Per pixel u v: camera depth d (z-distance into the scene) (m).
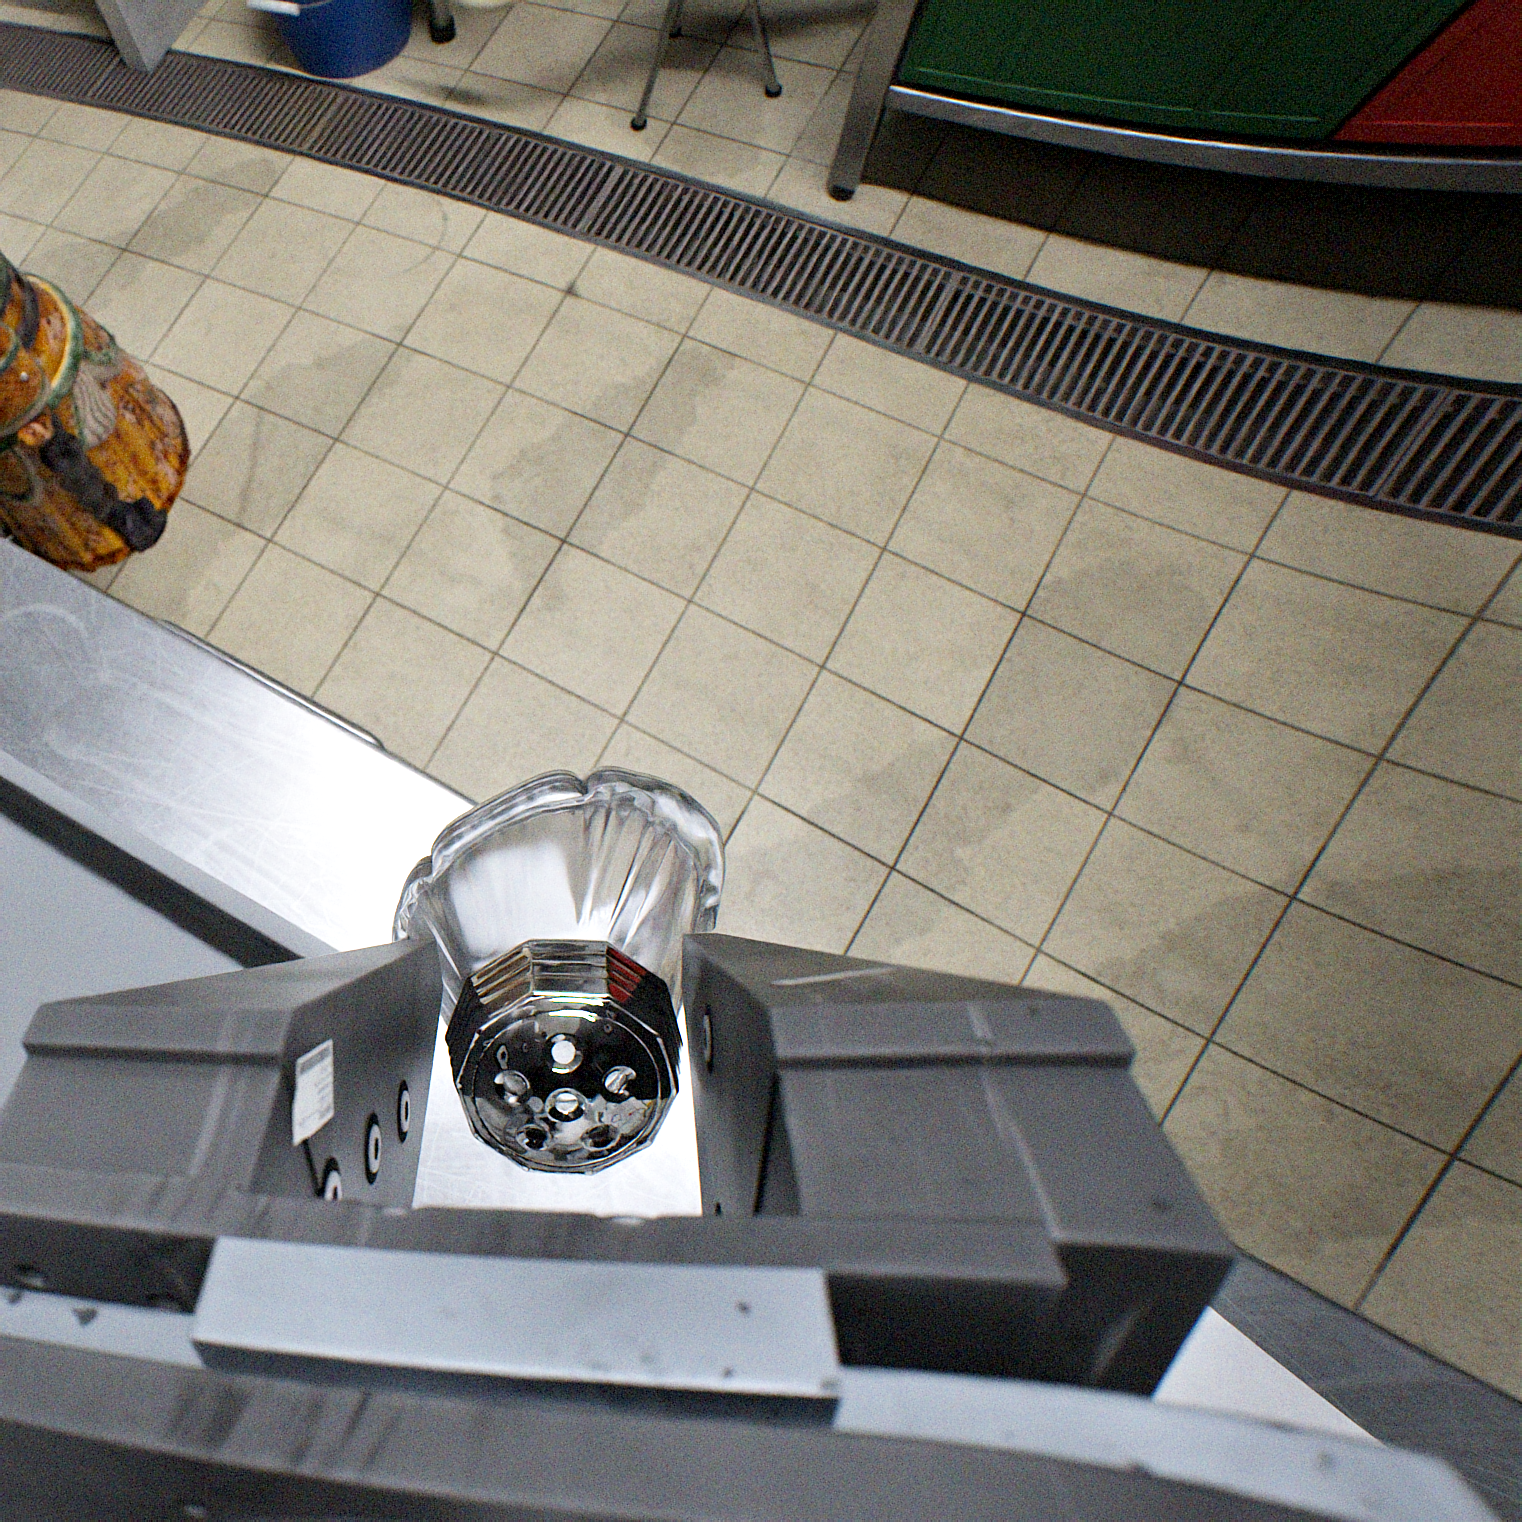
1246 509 1.087
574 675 1.327
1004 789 1.112
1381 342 1.085
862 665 1.203
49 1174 0.084
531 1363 0.061
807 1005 0.079
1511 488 1.017
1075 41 1.015
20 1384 0.069
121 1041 0.096
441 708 1.378
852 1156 0.069
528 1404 0.063
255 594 1.512
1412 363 1.071
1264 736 1.029
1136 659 1.091
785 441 1.301
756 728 1.232
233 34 1.829
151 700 0.509
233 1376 0.066
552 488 1.399
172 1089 0.093
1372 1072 0.934
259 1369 0.069
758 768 1.220
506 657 1.364
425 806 0.451
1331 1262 0.911
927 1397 0.056
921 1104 0.070
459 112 1.609
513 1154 0.155
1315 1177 0.929
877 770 1.169
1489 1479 0.285
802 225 1.367
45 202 1.867
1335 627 1.032
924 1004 0.075
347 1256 0.071
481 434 1.454
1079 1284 0.061
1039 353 1.302
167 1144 0.088
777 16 1.457
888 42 1.108
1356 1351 0.298
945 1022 0.073
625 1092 0.145
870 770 1.172
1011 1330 0.058
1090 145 1.084
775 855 1.189
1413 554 1.026
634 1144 0.148
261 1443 0.061
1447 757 0.976
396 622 1.429
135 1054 0.096
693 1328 0.060
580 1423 0.057
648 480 1.354
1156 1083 0.989
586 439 1.399
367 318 1.566
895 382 1.266
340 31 1.593
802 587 1.251
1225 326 1.141
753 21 1.331
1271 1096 0.954
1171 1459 0.051
